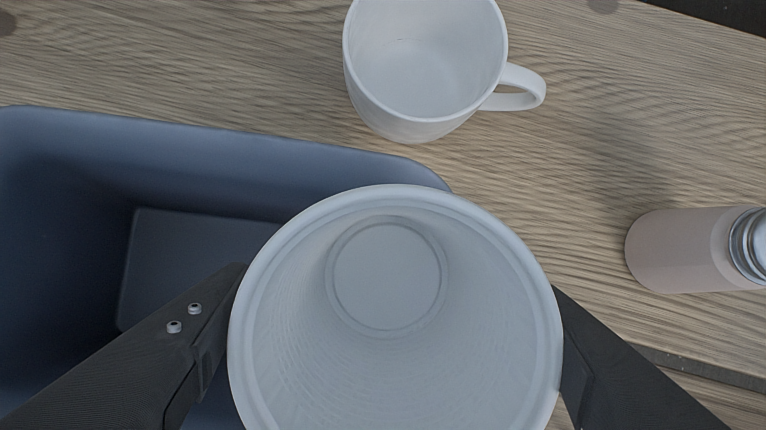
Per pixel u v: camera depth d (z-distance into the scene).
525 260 0.108
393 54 0.364
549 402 0.109
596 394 0.094
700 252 0.290
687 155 0.375
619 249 0.365
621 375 0.095
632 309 0.361
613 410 0.088
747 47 0.387
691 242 0.297
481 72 0.329
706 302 0.364
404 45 0.364
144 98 0.358
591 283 0.361
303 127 0.362
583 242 0.364
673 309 0.363
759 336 0.364
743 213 0.274
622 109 0.376
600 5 0.384
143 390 0.083
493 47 0.306
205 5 0.367
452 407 0.138
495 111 0.371
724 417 0.357
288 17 0.369
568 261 0.362
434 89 0.363
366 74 0.360
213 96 0.361
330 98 0.365
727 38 0.386
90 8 0.362
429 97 0.362
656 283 0.341
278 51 0.366
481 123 0.369
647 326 0.360
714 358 0.361
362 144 0.363
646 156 0.373
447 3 0.321
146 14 0.364
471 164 0.366
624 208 0.368
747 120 0.380
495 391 0.129
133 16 0.363
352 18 0.290
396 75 0.362
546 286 0.108
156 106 0.358
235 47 0.365
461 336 0.163
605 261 0.363
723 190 0.374
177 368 0.091
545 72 0.376
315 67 0.367
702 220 0.296
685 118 0.378
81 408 0.078
